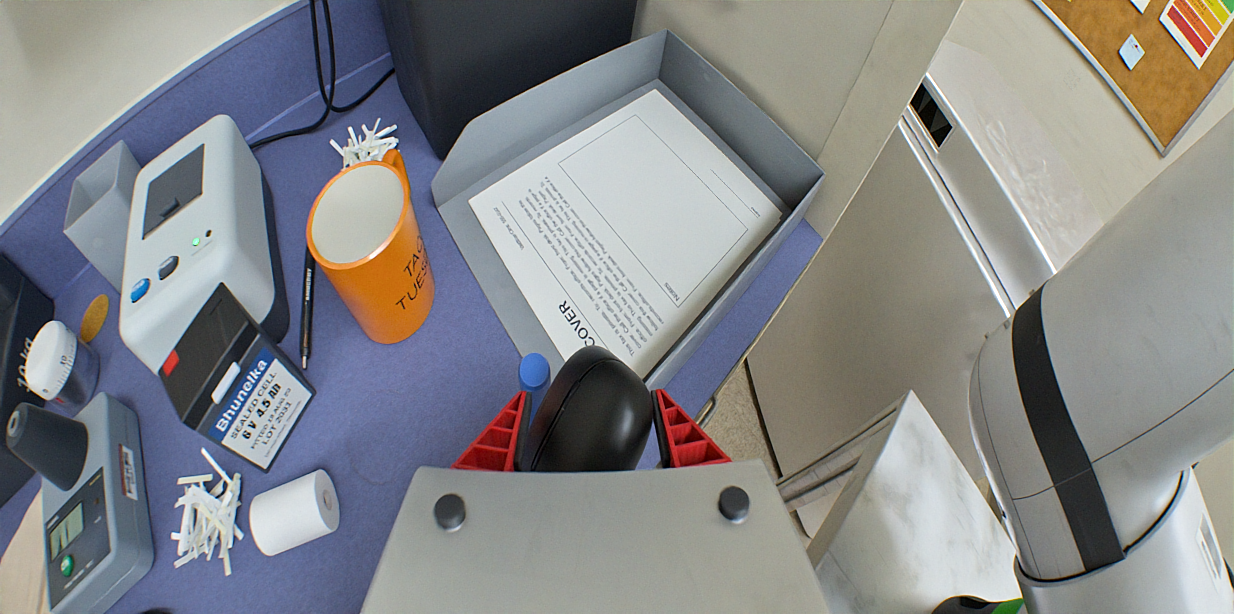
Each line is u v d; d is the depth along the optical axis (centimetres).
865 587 28.5
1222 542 26.8
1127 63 74.1
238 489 20.6
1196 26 49.6
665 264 38.1
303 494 20.3
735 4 41.1
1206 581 6.5
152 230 19.3
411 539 5.7
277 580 19.6
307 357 27.5
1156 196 10.2
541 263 35.8
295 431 24.9
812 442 101.3
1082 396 13.1
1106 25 76.7
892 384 73.8
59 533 10.9
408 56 33.6
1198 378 7.4
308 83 41.1
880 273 75.3
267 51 34.7
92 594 11.3
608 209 40.2
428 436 27.5
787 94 41.0
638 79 50.4
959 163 57.2
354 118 41.6
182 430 21.7
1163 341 9.0
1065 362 14.3
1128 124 80.7
